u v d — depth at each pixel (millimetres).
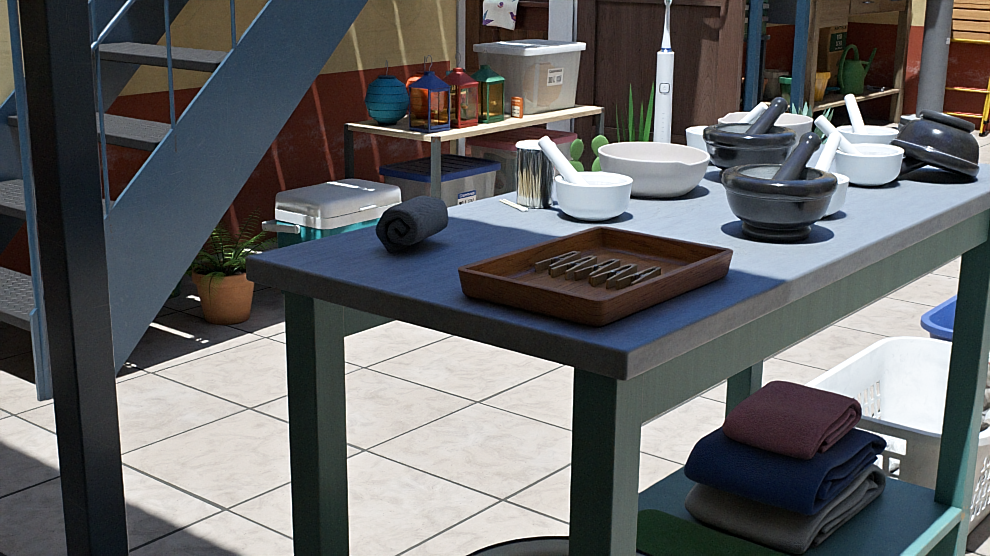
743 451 2025
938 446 2334
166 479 2744
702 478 2026
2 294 3408
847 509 2054
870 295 1653
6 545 2441
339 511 1514
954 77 7900
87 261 1312
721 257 1330
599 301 1165
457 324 1240
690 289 1298
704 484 2035
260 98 3578
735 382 2360
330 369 1459
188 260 3479
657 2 5874
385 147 5271
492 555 1753
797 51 6242
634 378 1193
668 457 2884
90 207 1303
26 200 3063
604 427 1187
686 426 3067
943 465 2130
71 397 1339
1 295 3398
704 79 5824
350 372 3429
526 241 1509
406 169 4463
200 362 3493
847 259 1469
